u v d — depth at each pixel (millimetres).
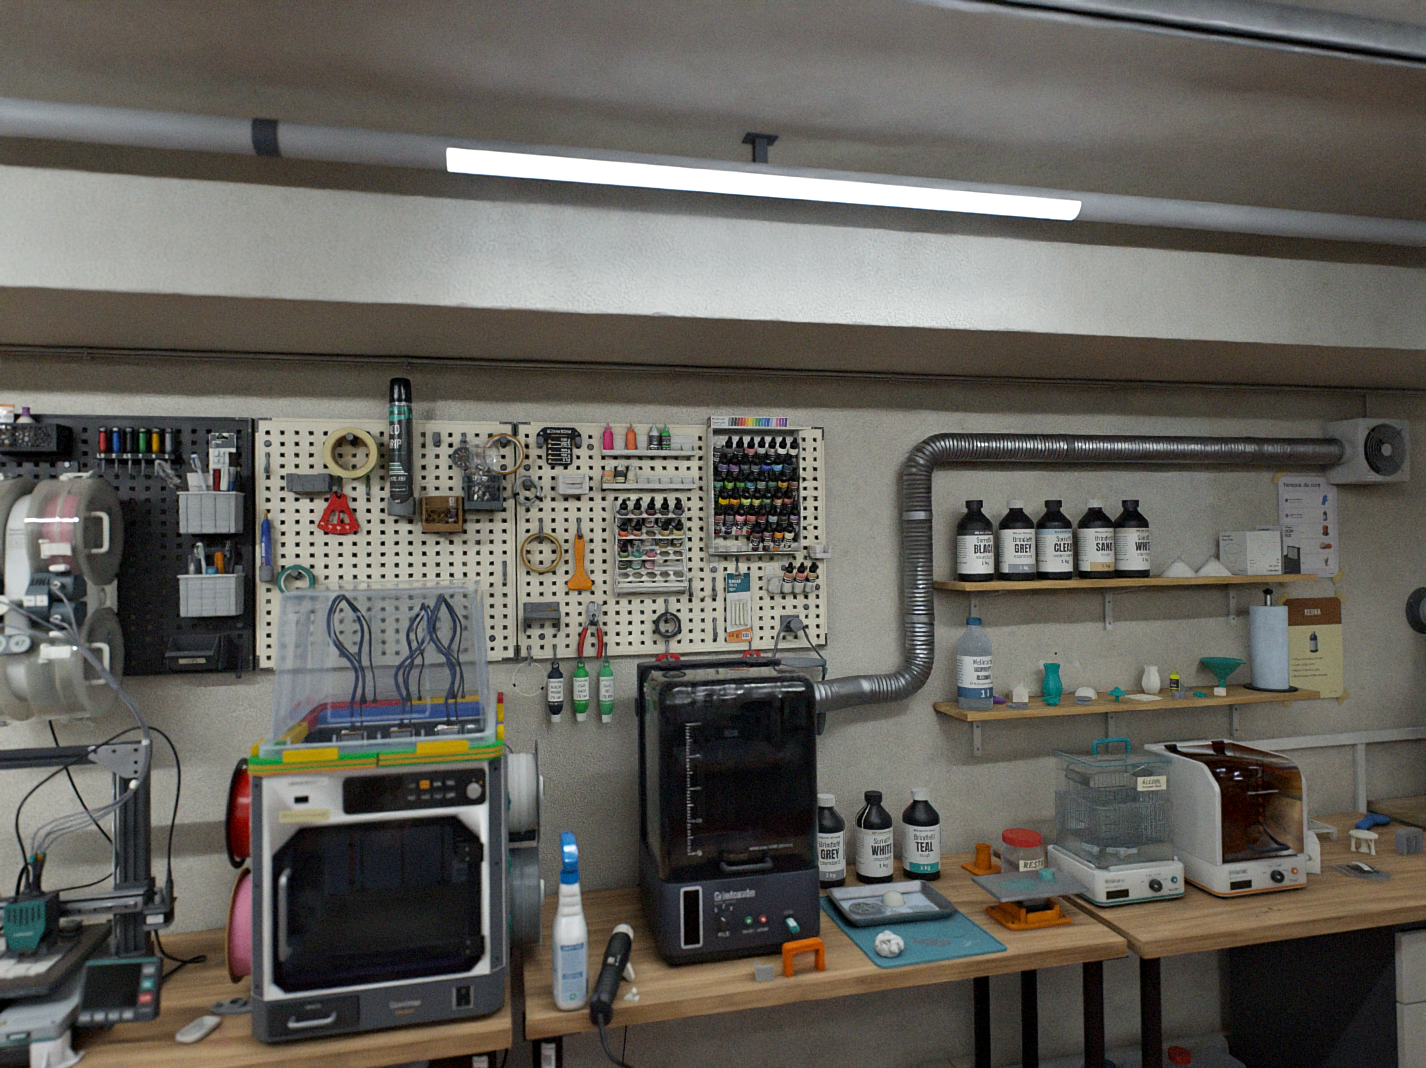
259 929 1485
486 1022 1553
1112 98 1522
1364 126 1640
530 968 1749
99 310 1648
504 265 1676
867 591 2348
